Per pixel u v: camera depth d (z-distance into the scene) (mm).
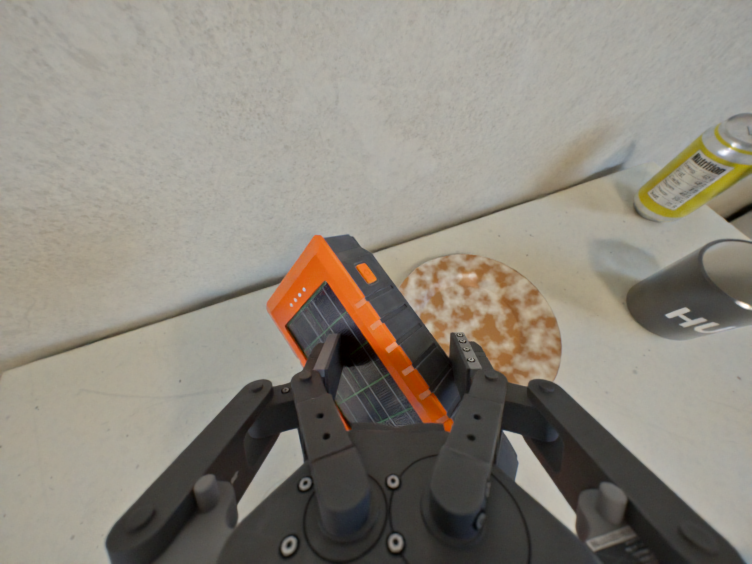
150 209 264
